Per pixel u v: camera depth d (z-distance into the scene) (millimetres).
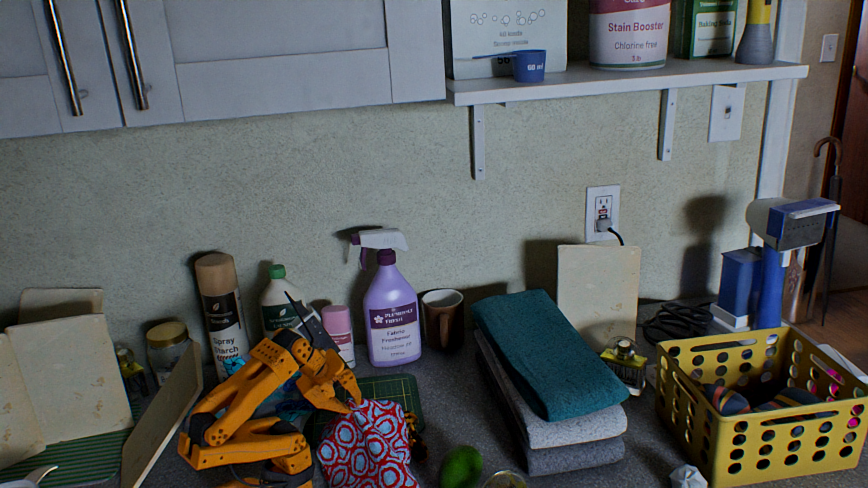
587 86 932
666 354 975
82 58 756
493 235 1275
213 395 761
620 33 994
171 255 1175
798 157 2971
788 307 3018
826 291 2942
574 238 1309
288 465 815
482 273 1300
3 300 1150
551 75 1010
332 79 816
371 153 1175
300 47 803
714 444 856
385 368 1203
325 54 804
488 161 1219
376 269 1256
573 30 1161
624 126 1243
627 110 1232
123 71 769
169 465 983
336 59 808
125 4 708
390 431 929
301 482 828
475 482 881
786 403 949
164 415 932
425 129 1177
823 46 2792
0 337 942
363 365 1217
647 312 1345
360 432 900
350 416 909
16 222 1107
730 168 1316
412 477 860
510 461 952
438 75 837
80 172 1097
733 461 861
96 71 764
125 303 1192
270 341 793
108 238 1144
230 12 775
